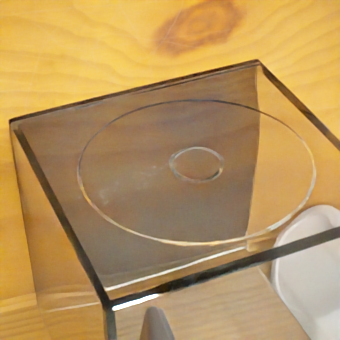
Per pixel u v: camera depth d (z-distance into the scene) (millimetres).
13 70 219
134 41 230
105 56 229
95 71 230
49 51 220
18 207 246
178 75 242
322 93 270
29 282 265
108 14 221
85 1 216
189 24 234
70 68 226
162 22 230
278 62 255
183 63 241
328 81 268
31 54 219
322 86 268
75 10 216
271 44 250
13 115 227
